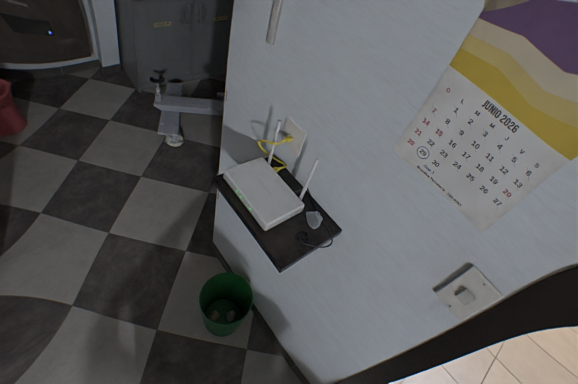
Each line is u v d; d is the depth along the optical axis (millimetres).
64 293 1377
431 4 427
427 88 483
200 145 2236
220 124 2438
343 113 635
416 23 457
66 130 2024
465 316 564
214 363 1367
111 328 1342
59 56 2144
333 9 563
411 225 603
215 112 2239
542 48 346
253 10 738
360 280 791
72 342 1260
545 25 340
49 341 1248
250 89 869
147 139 2152
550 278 424
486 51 394
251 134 954
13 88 2159
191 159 2129
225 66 2787
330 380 1159
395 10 474
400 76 511
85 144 1990
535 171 398
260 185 761
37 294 1346
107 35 2290
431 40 450
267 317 1439
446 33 428
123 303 1433
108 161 1950
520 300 470
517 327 489
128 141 2098
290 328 1270
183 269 1620
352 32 551
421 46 465
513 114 397
